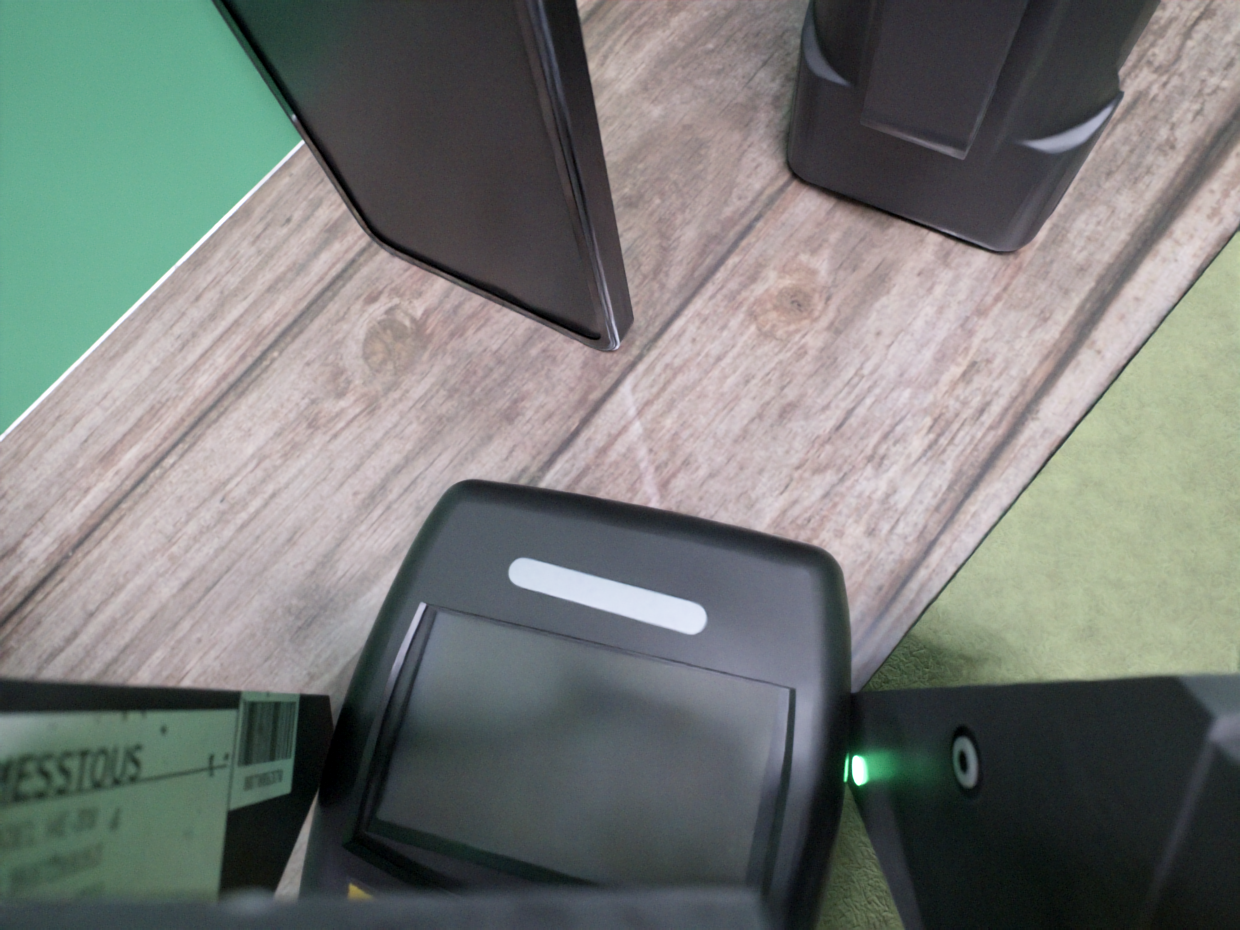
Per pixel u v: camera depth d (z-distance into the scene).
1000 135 0.160
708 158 0.208
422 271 0.206
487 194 0.155
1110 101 0.153
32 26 0.158
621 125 0.214
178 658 0.181
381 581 0.182
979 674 0.160
